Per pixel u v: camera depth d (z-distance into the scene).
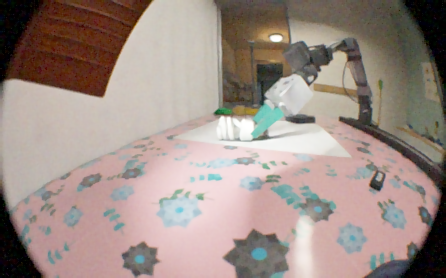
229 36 2.968
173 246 0.091
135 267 0.062
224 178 0.198
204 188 0.175
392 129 0.829
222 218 0.126
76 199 0.113
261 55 3.964
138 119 0.389
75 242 0.055
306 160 0.234
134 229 0.101
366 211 0.088
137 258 0.071
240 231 0.109
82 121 0.211
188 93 0.643
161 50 0.429
